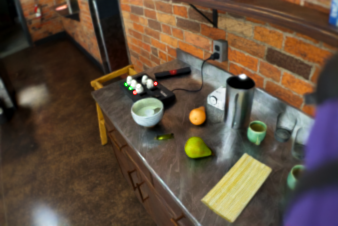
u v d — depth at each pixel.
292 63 0.805
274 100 0.936
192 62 1.349
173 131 0.928
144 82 1.178
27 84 3.503
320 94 0.137
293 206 0.085
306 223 0.067
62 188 1.812
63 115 2.672
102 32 2.993
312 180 0.080
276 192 0.651
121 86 1.187
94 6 2.784
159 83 1.172
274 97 0.932
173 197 0.700
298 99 0.846
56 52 4.566
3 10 8.215
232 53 1.068
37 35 5.110
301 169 0.647
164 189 0.814
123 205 1.658
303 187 0.083
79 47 4.461
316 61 0.708
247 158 0.763
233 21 0.972
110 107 1.105
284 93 0.898
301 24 0.488
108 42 3.123
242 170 0.727
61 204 1.682
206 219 0.615
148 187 1.046
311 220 0.066
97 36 3.018
